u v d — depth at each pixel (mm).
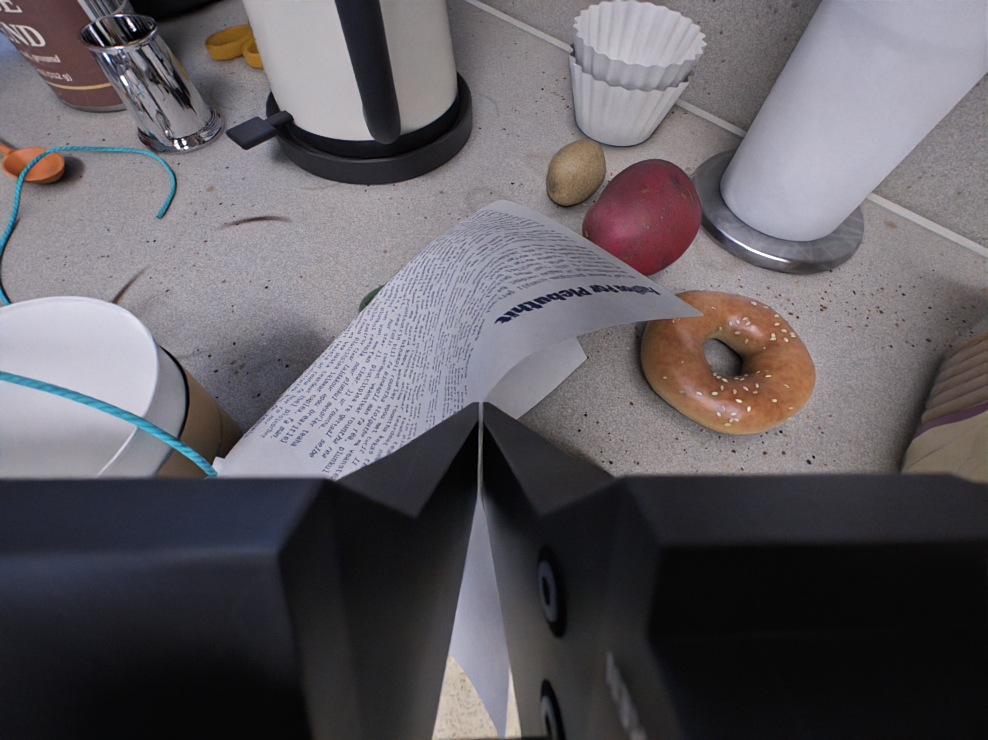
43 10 314
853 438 261
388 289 218
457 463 64
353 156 337
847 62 233
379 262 311
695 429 259
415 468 57
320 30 267
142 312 281
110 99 371
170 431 149
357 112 308
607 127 371
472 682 108
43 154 325
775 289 316
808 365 243
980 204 328
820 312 308
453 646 120
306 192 342
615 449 251
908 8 205
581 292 136
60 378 176
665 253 277
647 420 261
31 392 170
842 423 266
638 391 270
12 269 293
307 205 335
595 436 254
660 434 257
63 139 359
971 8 196
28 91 389
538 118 405
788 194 296
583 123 385
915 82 224
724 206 339
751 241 322
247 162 356
